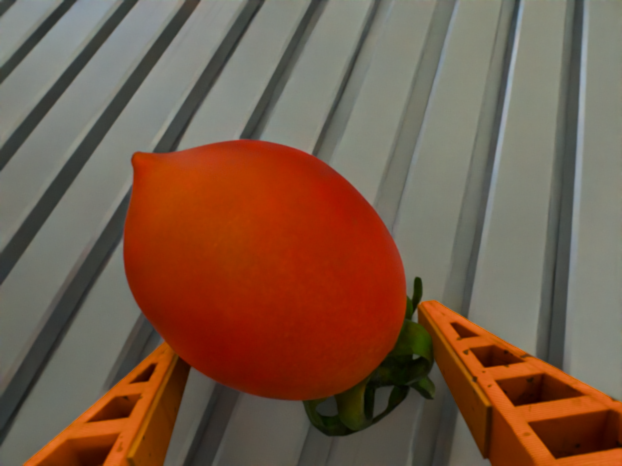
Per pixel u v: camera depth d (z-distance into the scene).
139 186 0.074
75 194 0.146
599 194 0.144
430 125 0.159
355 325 0.073
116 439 0.072
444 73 0.171
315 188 0.073
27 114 0.165
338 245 0.071
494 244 0.136
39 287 0.131
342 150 0.154
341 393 0.093
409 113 0.177
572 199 0.146
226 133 0.158
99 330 0.125
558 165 0.164
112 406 0.081
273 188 0.070
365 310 0.074
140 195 0.073
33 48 0.191
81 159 0.162
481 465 0.107
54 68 0.175
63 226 0.141
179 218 0.067
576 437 0.065
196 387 0.117
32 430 0.112
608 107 0.162
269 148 0.077
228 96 0.166
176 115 0.165
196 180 0.069
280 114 0.162
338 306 0.070
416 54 0.176
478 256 0.135
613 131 0.156
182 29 0.185
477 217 0.154
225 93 0.167
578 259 0.133
